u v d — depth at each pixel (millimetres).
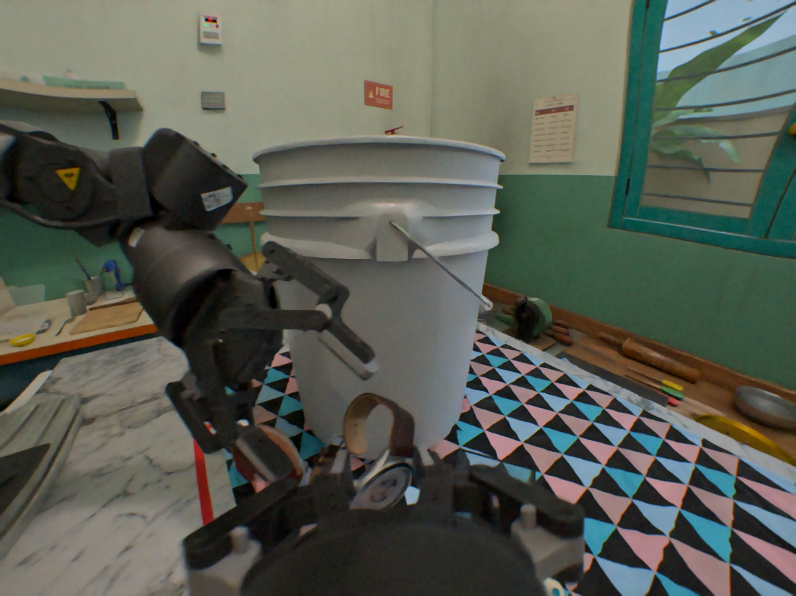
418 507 87
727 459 311
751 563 210
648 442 362
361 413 197
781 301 634
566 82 1026
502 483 111
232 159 1208
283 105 1250
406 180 228
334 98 1365
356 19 1280
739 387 686
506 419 430
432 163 234
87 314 786
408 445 164
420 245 237
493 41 1234
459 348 339
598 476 322
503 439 393
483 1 1204
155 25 868
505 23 1154
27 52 721
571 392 484
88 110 829
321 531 75
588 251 1126
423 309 285
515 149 1301
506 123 1305
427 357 311
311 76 1271
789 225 613
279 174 255
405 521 89
